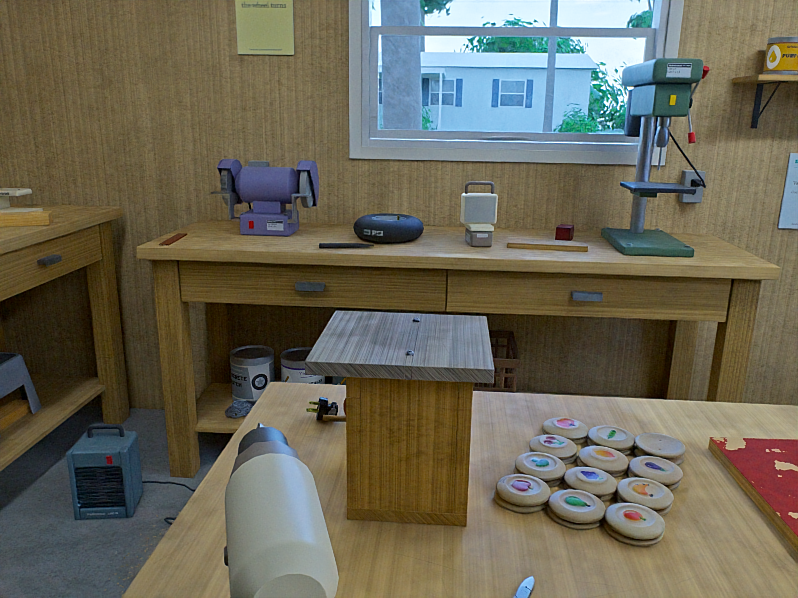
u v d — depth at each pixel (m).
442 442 0.751
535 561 0.720
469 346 0.764
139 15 2.525
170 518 2.148
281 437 0.497
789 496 0.818
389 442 0.756
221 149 2.635
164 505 2.246
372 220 2.260
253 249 2.146
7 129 2.679
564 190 2.577
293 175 2.358
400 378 0.708
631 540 0.748
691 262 2.064
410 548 0.738
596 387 2.778
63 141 2.674
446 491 0.767
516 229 2.599
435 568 0.706
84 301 2.850
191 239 2.292
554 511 0.789
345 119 2.568
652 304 2.119
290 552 0.350
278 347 2.839
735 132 2.474
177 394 2.327
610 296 2.122
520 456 0.903
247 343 2.845
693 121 2.475
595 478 0.850
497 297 2.151
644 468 0.878
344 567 0.705
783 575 0.704
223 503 0.816
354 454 0.764
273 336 2.827
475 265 2.086
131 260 2.785
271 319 2.808
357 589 0.673
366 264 2.112
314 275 2.178
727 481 0.884
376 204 2.646
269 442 0.467
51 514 2.186
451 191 2.610
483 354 0.740
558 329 2.725
